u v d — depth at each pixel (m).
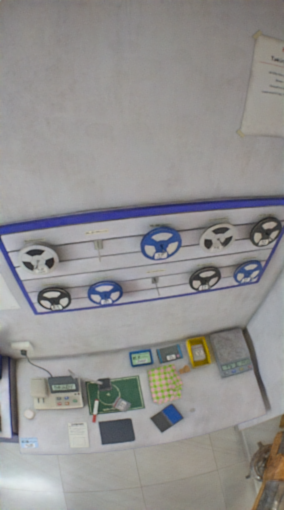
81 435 1.254
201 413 1.348
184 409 1.367
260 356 1.525
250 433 1.869
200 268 1.078
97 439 1.246
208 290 1.212
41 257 0.829
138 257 0.964
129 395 1.418
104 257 0.934
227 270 1.125
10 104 0.520
